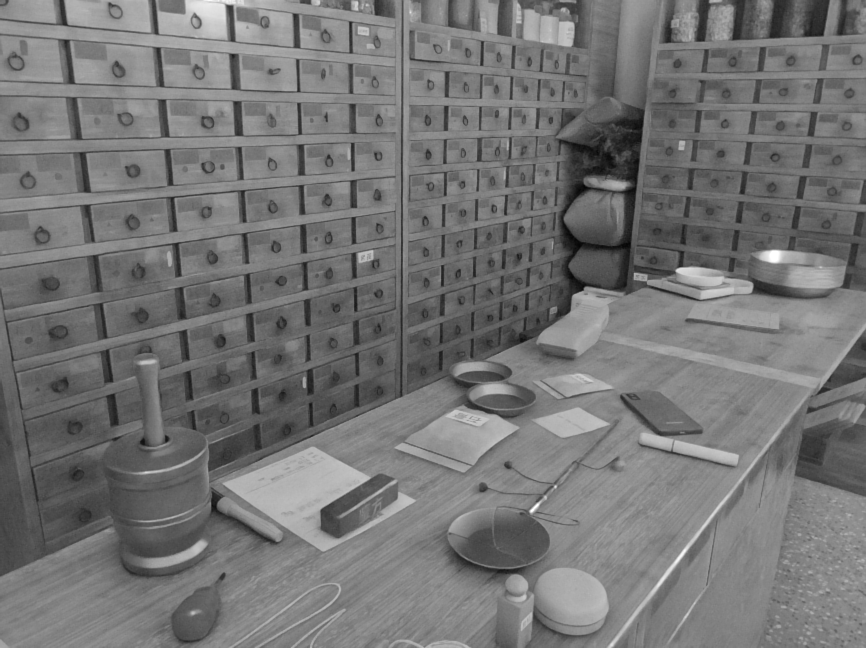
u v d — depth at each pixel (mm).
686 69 2635
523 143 2717
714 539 915
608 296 3100
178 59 1562
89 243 1498
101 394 1582
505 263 2798
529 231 2885
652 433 1076
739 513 1011
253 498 879
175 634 639
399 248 2280
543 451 1014
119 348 1594
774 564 1372
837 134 2370
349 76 1984
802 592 2056
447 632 660
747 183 2583
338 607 691
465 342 2691
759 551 1205
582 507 872
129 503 701
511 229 2774
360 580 731
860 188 2365
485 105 2487
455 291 2564
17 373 1429
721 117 2595
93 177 1461
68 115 1421
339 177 2013
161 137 1591
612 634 661
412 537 805
